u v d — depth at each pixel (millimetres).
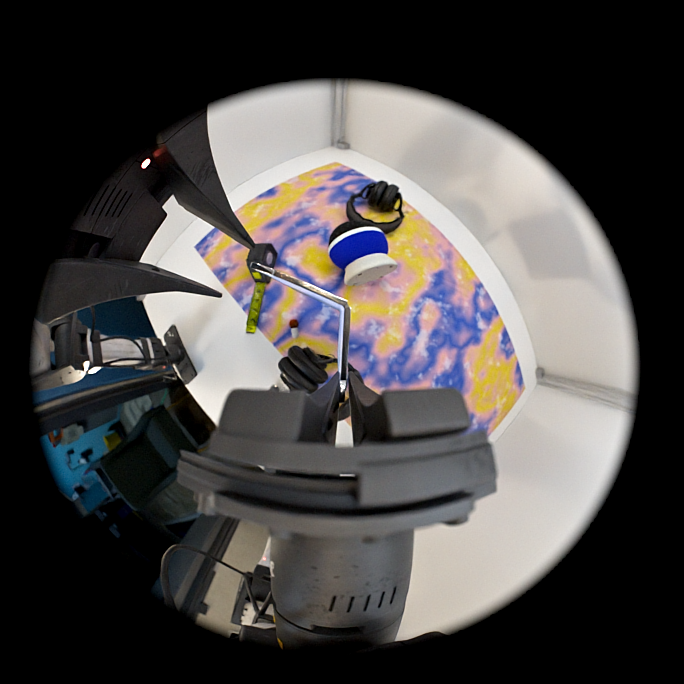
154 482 602
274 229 351
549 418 284
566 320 188
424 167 221
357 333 395
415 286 379
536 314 315
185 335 390
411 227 352
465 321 392
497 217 207
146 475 579
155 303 369
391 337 398
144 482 524
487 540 165
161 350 289
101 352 101
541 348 359
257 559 397
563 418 219
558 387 295
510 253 270
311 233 357
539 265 193
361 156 289
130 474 452
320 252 366
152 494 495
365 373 409
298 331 395
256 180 308
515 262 276
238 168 226
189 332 390
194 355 399
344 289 381
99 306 287
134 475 480
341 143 241
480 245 352
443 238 354
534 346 394
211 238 345
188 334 390
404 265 371
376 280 374
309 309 388
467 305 385
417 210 339
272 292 380
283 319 390
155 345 271
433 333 397
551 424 262
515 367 413
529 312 344
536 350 391
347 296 384
